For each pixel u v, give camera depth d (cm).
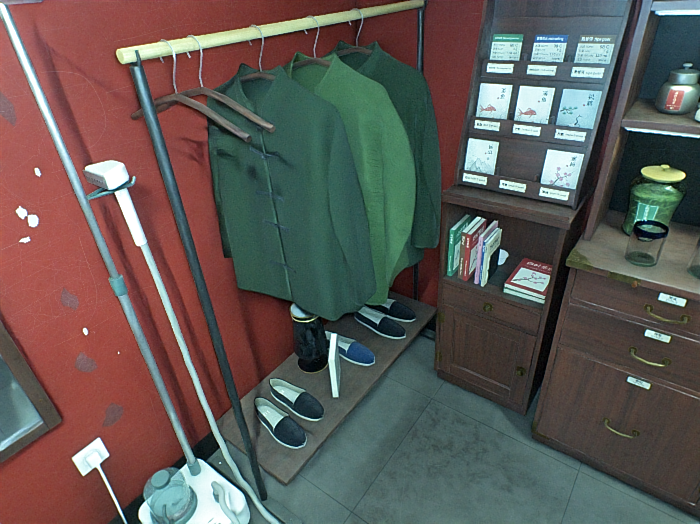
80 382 126.9
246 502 163.5
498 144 150.7
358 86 114.4
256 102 108.4
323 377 183.2
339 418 165.7
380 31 174.6
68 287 116.9
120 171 105.4
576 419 156.4
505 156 151.7
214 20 129.1
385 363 187.5
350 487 165.7
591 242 136.7
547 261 176.0
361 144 121.2
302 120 103.4
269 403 168.7
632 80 113.0
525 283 162.1
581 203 143.8
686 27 120.4
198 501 151.6
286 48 153.5
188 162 135.2
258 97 117.8
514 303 159.9
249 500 164.1
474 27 153.4
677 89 114.6
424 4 154.7
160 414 153.6
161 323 143.5
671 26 122.2
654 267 123.8
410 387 203.6
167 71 122.1
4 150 97.7
